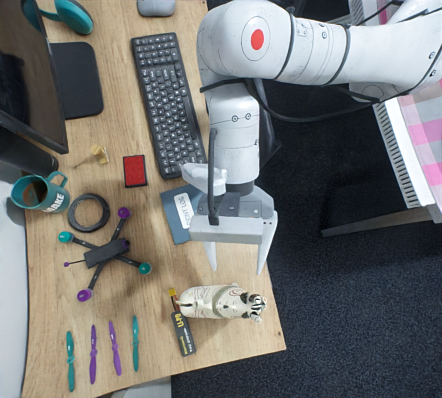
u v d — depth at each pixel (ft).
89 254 2.190
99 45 2.681
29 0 2.220
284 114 5.177
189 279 2.268
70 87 2.558
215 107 1.131
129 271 2.284
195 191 2.362
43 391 2.138
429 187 2.327
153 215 2.372
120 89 2.598
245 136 1.152
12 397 2.152
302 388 4.315
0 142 1.933
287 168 4.978
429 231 4.751
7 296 2.139
